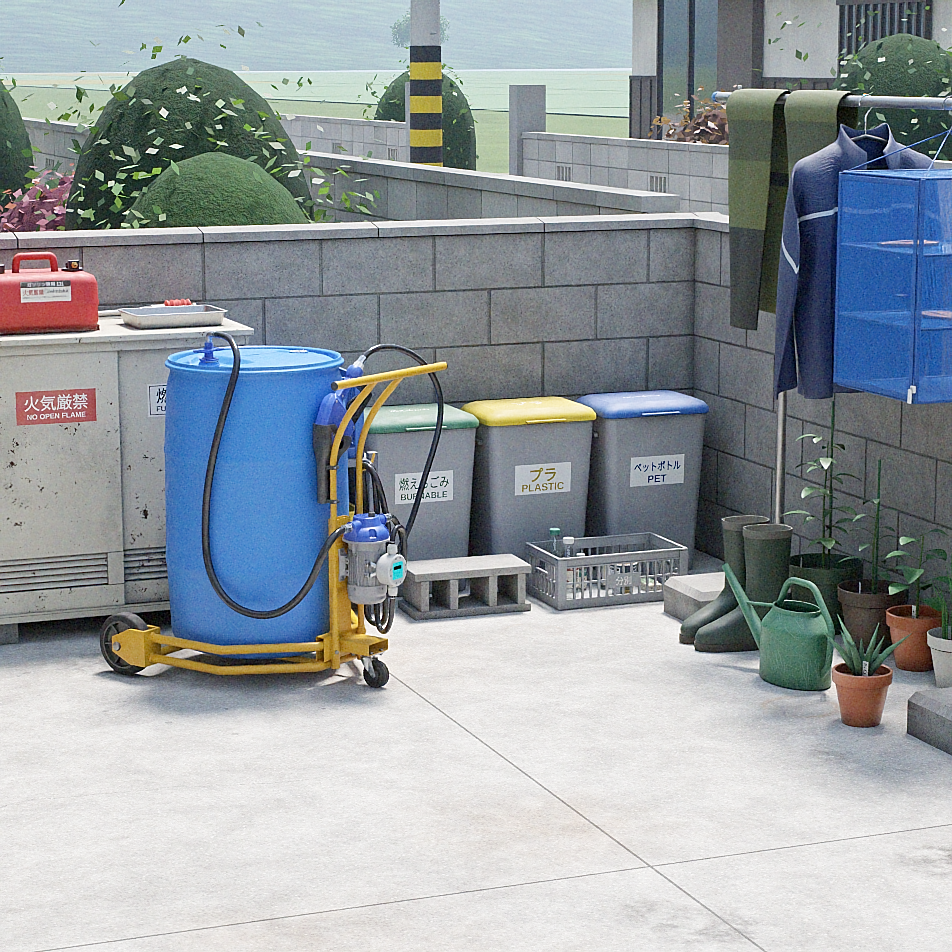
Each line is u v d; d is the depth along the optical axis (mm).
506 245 7915
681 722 6158
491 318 7938
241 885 4952
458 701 6366
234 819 5382
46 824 5351
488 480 7671
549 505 7730
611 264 8068
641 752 5893
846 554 7328
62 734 6066
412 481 7531
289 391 6384
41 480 6934
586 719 6189
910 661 6652
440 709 6289
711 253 8056
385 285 7782
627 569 7530
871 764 5787
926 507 6865
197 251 7529
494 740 6001
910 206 6391
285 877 4999
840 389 6444
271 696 6422
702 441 7896
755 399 7825
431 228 7791
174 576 6569
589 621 7268
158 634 6569
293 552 6450
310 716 6225
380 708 6300
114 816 5406
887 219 6172
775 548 6861
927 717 5954
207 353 6457
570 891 4910
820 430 7426
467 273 7881
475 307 7912
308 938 4652
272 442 6380
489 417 7605
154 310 7261
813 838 5239
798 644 6444
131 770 5756
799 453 7564
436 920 4747
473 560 7454
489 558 7483
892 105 6192
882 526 7104
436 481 7562
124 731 6091
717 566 8051
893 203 6396
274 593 6453
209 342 6456
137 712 6268
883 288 6203
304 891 4915
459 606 7361
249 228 7604
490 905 4830
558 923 4728
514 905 4830
